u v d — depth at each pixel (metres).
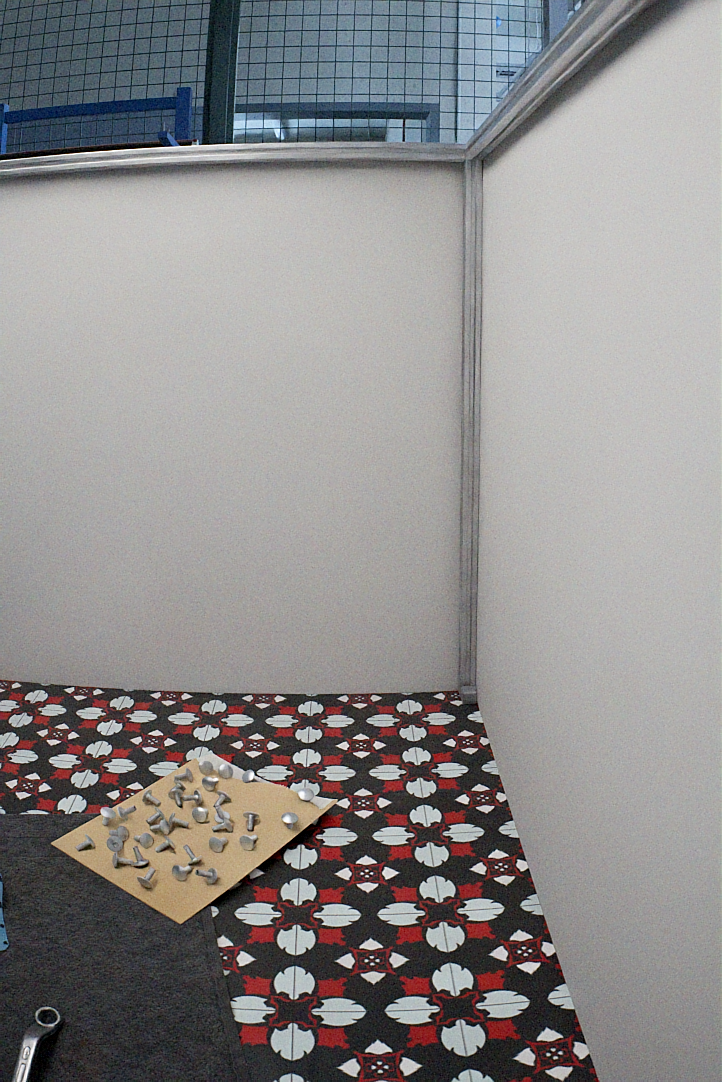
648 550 0.424
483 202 0.970
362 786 0.850
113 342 0.970
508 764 0.823
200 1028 0.473
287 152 0.946
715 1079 0.274
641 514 0.436
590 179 0.521
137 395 0.983
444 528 1.050
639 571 0.438
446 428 1.032
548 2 1.223
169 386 0.986
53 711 0.950
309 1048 0.471
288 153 0.942
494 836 0.762
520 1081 0.444
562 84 0.575
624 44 0.437
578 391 0.563
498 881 0.689
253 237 0.972
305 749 0.923
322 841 0.745
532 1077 0.447
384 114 3.705
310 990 0.536
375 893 0.668
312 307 0.992
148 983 0.513
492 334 0.918
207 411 0.996
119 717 0.958
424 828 0.775
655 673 0.408
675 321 0.385
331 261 0.987
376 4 3.536
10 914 0.559
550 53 0.534
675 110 0.371
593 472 0.528
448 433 1.033
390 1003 0.527
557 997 0.533
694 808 0.345
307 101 3.569
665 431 0.401
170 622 1.029
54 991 0.480
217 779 0.819
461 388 1.024
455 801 0.826
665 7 0.371
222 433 1.002
